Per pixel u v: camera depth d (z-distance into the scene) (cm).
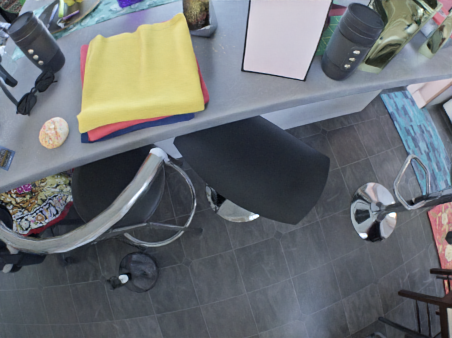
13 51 50.5
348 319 104.2
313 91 43.1
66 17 51.5
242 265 116.4
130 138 40.1
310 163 70.8
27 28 31.7
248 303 109.8
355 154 135.4
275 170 72.0
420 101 144.1
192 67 39.6
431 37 42.3
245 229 122.4
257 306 109.2
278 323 105.8
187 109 38.0
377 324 101.4
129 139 40.1
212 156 72.8
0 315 98.9
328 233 120.7
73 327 102.2
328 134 139.6
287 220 63.5
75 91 43.8
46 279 110.8
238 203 70.6
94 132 37.2
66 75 45.5
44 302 105.9
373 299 106.9
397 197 80.2
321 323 104.5
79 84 44.4
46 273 112.0
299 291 111.1
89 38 49.2
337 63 38.8
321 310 107.0
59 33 51.0
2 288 105.8
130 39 45.0
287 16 32.1
